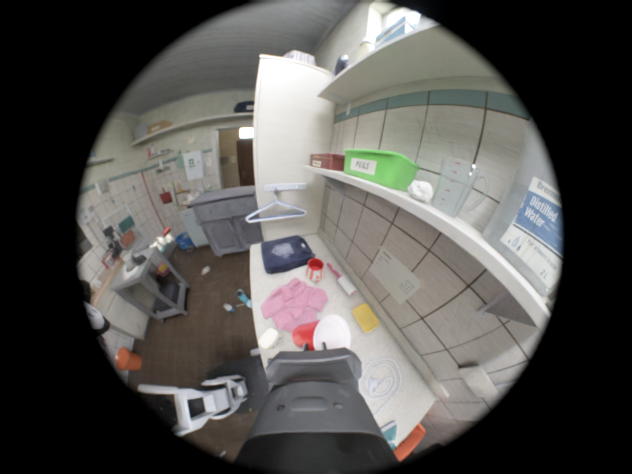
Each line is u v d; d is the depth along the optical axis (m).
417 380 0.177
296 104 0.375
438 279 0.230
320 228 0.920
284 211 0.731
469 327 0.117
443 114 0.111
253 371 0.506
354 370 0.085
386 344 0.335
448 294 0.197
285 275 0.598
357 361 0.091
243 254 1.755
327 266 0.687
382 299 0.444
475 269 0.135
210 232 1.305
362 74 0.158
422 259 0.280
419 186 0.146
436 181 0.204
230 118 0.959
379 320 0.430
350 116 0.390
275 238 0.821
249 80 0.634
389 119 0.250
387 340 0.349
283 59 0.179
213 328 0.773
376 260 0.461
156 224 0.985
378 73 0.135
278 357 0.094
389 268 0.401
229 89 0.681
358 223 0.535
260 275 0.570
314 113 0.435
